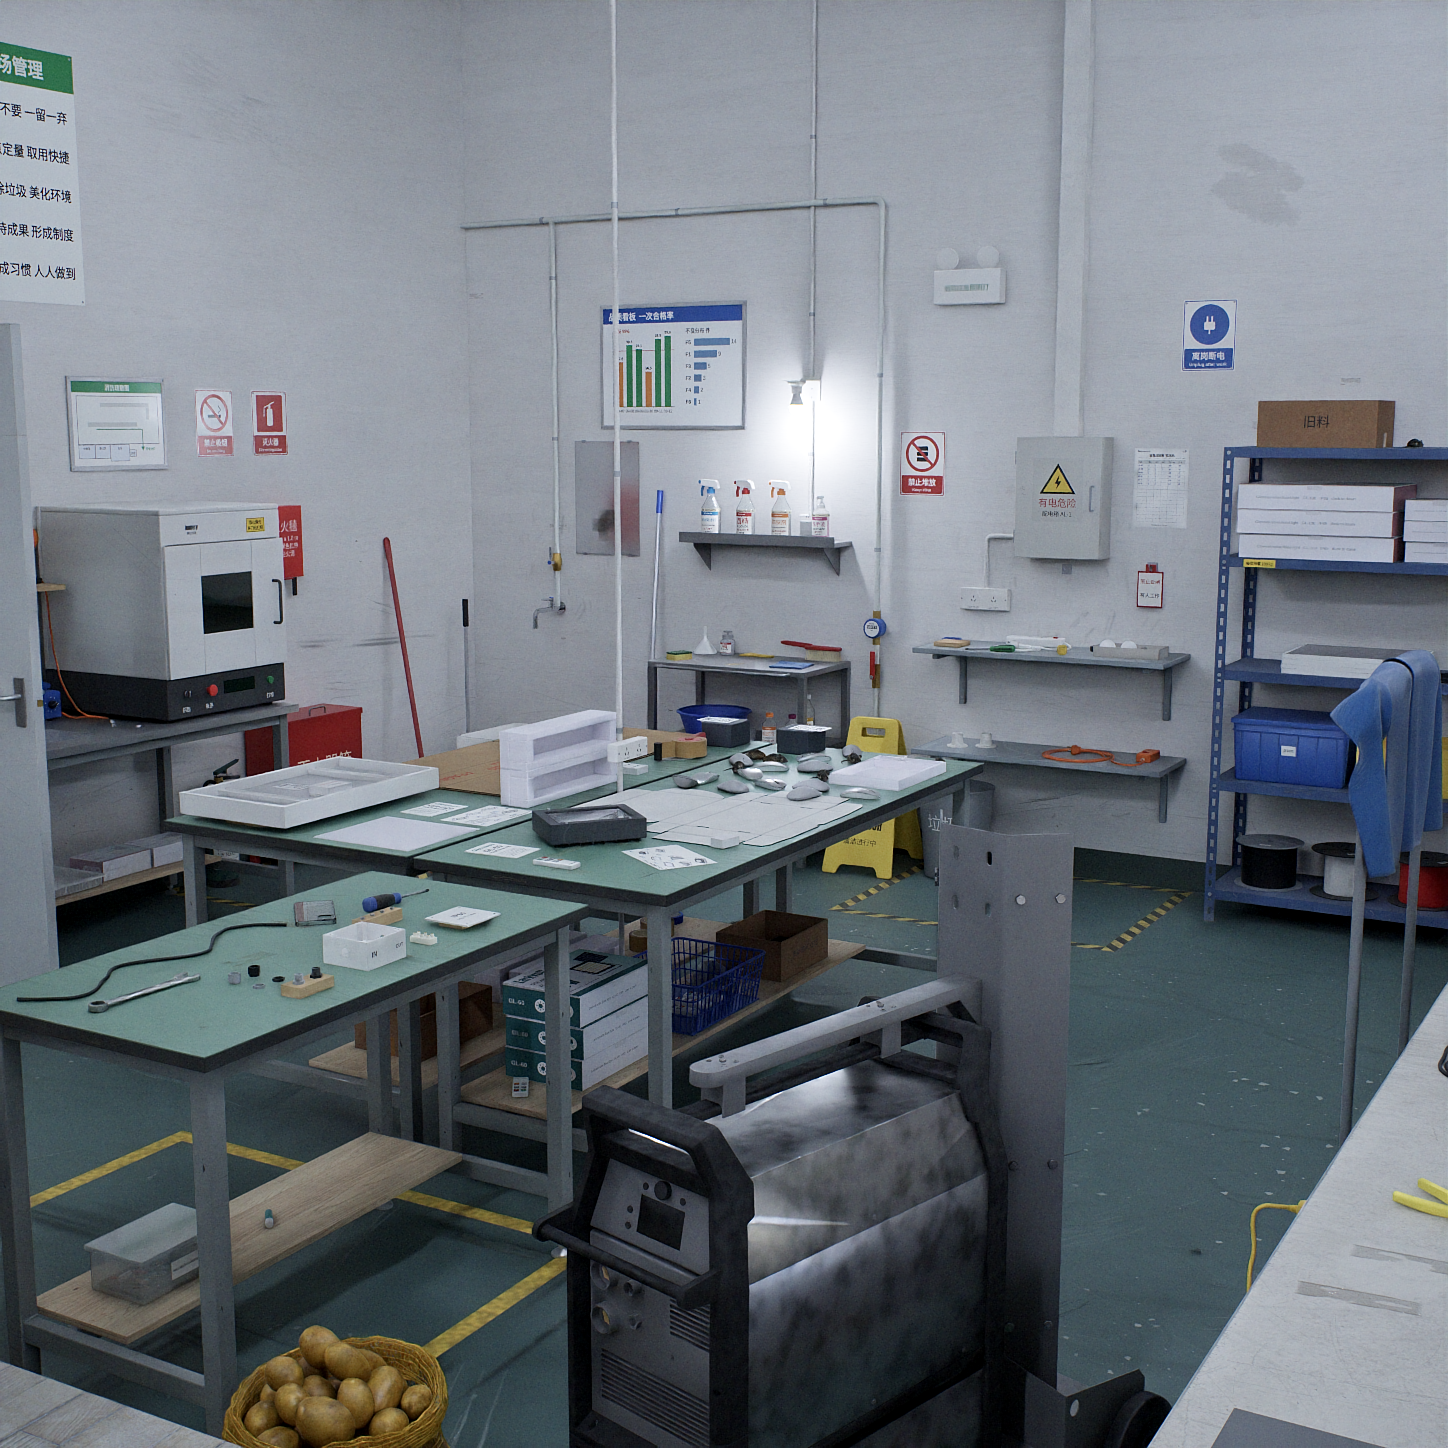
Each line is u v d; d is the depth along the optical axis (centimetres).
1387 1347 217.5
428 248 819.7
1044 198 704.8
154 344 689.1
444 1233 414.0
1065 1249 406.0
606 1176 264.2
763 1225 250.5
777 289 766.5
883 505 756.3
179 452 703.9
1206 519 691.1
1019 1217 304.5
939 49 717.2
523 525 847.8
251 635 652.2
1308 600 676.7
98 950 634.6
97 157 659.5
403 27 793.7
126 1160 454.6
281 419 749.1
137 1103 492.6
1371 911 642.0
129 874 663.8
